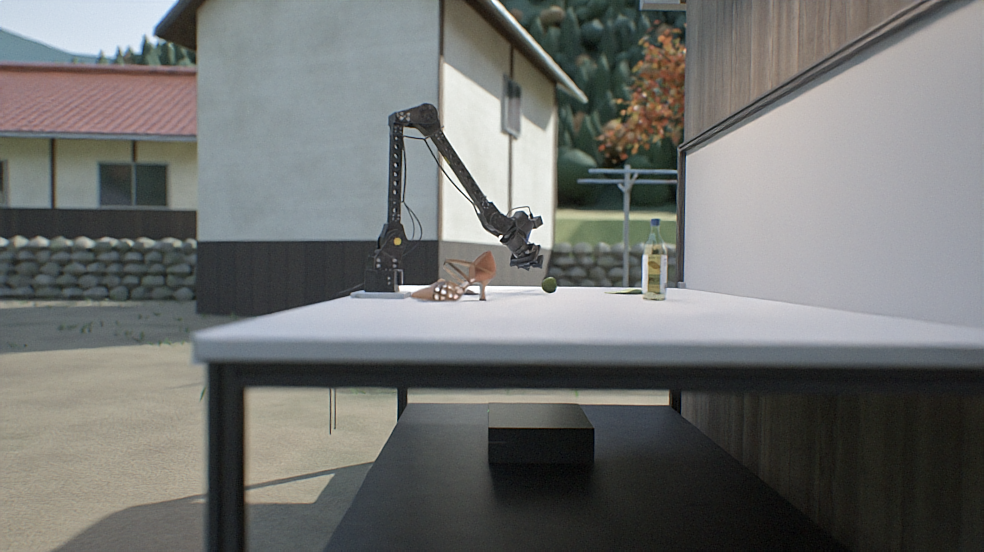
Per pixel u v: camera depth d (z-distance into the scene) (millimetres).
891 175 1327
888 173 1337
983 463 1216
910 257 1264
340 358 864
